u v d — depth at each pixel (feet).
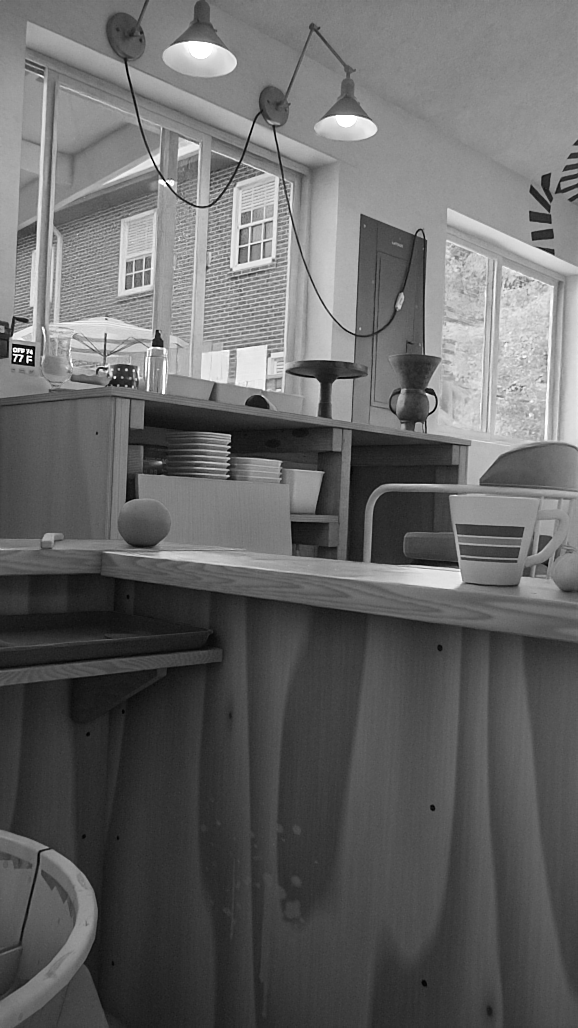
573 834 3.197
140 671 4.544
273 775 4.225
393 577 3.646
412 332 11.662
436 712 3.611
